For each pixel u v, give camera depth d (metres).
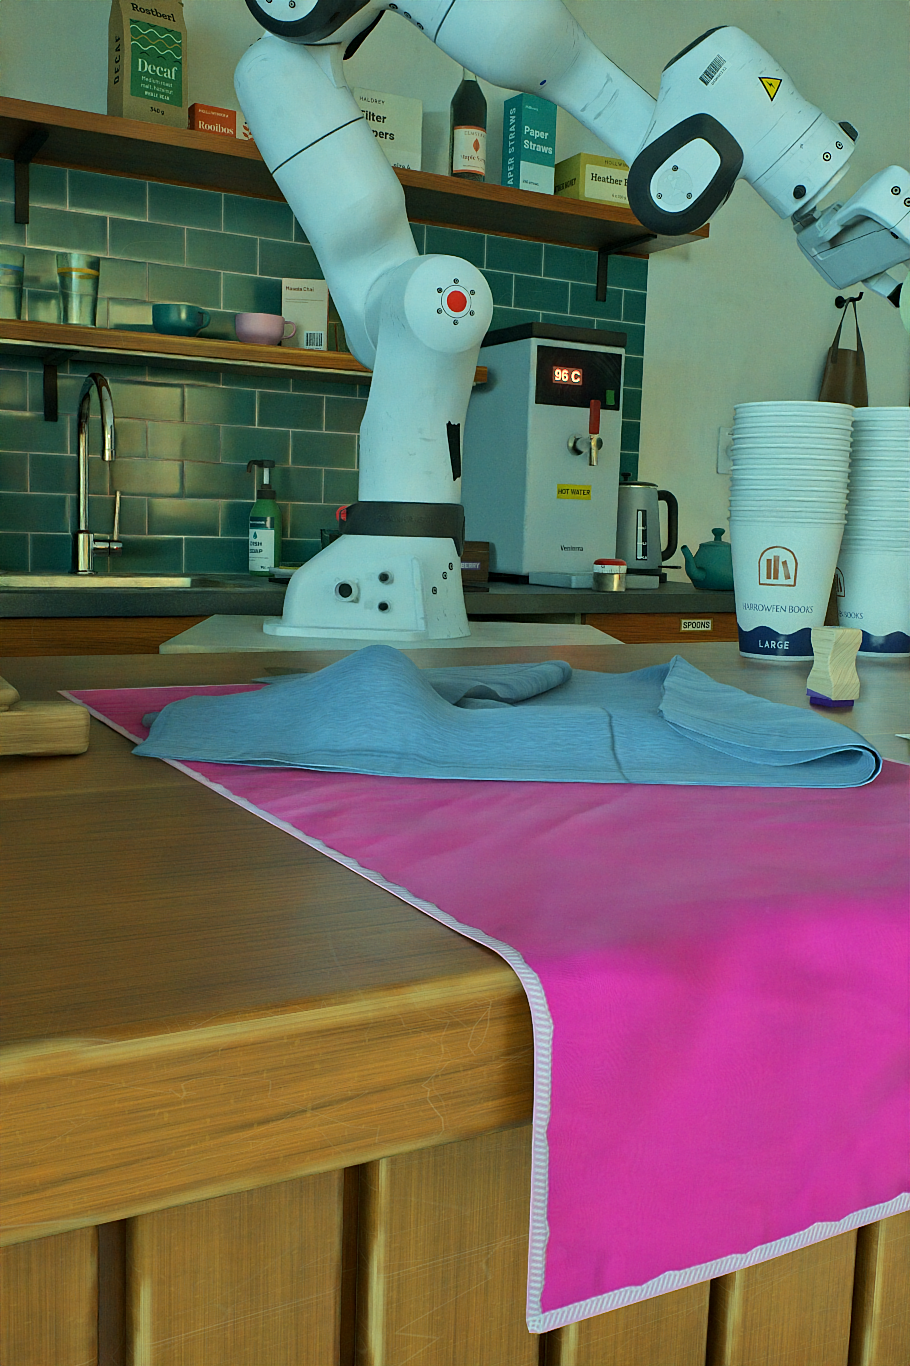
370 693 0.534
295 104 1.245
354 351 1.417
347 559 1.338
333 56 1.253
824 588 1.012
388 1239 0.337
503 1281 0.357
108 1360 0.319
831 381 3.330
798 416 0.980
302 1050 0.268
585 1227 0.299
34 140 2.218
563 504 2.634
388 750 0.515
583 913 0.334
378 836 0.409
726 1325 0.406
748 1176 0.322
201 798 0.459
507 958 0.297
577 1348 0.374
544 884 0.360
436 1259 0.346
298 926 0.319
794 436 0.980
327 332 2.561
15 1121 0.241
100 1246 0.314
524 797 0.474
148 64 2.249
